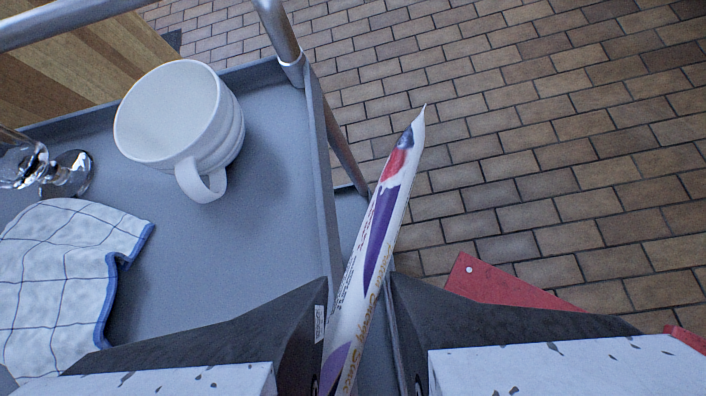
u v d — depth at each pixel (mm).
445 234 1030
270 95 279
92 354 50
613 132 1029
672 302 844
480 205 1038
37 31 249
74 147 309
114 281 220
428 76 1255
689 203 915
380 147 1191
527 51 1200
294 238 227
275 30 224
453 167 1103
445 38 1302
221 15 1659
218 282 228
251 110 277
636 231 919
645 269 882
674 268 869
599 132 1039
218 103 202
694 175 937
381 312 523
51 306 210
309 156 248
